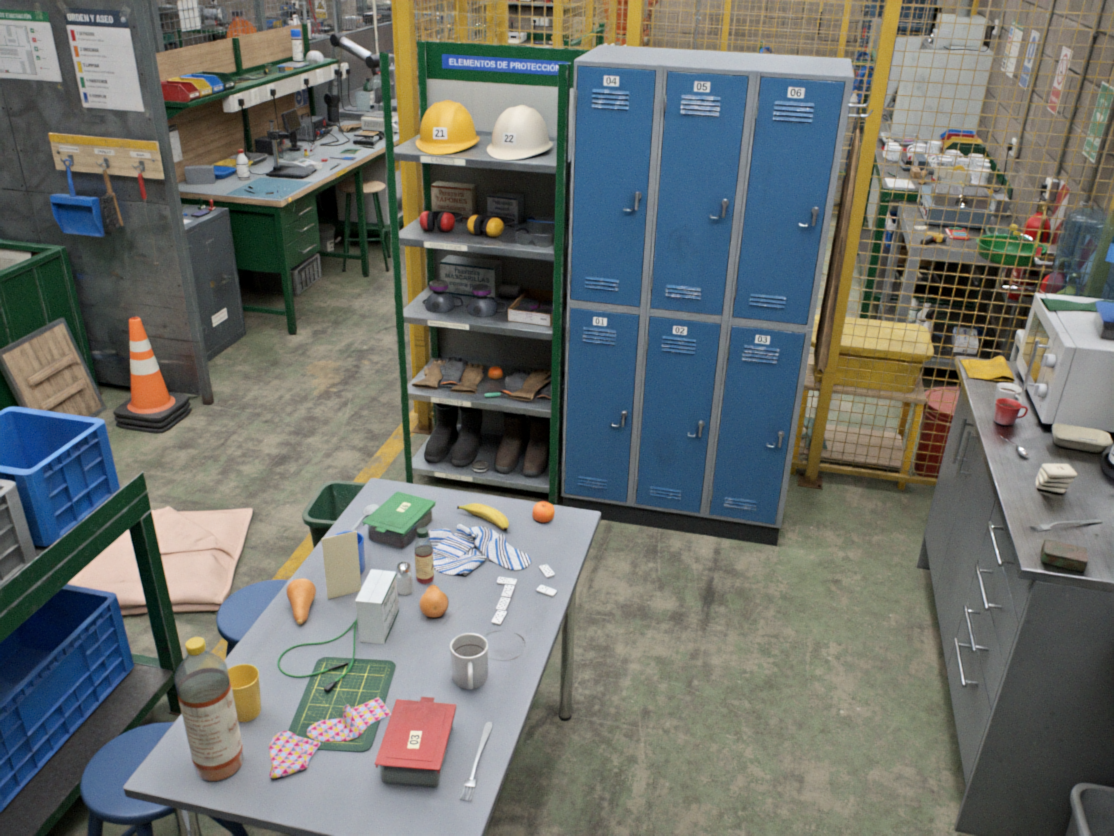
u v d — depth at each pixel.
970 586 2.907
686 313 3.512
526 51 3.643
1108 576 2.261
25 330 4.405
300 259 5.686
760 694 3.163
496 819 2.702
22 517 2.302
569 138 3.754
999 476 2.656
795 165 3.184
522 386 4.065
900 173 5.968
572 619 2.844
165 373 4.837
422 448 4.335
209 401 4.857
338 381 5.150
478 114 3.797
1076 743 2.475
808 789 2.823
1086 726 2.443
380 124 6.904
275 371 5.239
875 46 9.630
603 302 3.565
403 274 6.668
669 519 3.967
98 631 2.753
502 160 3.467
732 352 3.540
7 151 4.447
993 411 3.007
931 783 2.855
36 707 2.544
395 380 5.179
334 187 7.538
